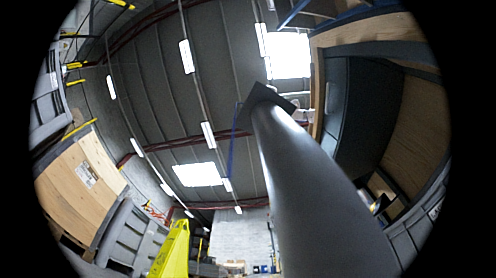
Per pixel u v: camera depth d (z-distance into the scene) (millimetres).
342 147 386
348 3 274
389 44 73
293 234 91
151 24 2752
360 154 414
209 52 3969
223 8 2981
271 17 3189
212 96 4909
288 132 220
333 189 97
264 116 337
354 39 438
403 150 278
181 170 6857
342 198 85
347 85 271
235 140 6009
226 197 8531
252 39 3734
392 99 260
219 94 4876
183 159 6629
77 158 354
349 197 83
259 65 4283
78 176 333
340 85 302
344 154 406
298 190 122
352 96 282
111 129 4270
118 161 4528
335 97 348
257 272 3974
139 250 629
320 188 106
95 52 2302
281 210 126
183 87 4642
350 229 56
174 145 5116
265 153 233
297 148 174
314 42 924
